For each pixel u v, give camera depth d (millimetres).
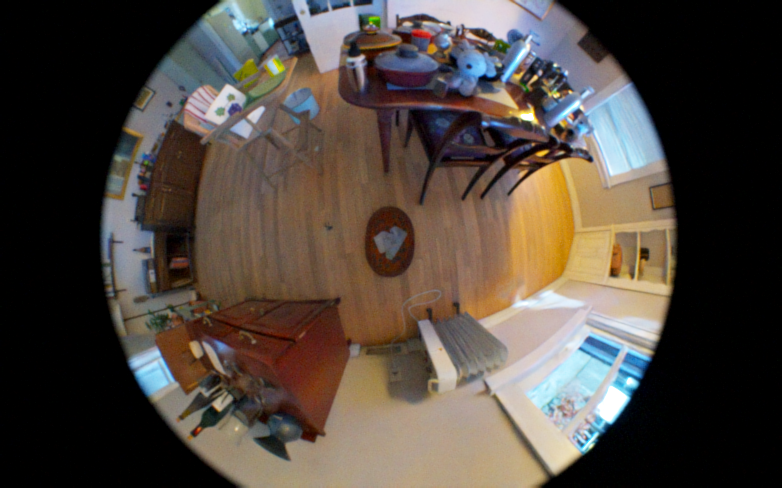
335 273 1041
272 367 239
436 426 281
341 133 1080
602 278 456
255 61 1048
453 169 1066
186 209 845
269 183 927
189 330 232
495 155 565
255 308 669
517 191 1062
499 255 1043
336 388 516
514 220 1053
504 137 617
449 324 808
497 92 306
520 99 308
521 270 1037
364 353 917
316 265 1042
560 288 869
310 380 376
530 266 1038
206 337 234
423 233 1050
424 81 267
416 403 436
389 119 491
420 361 764
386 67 229
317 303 837
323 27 471
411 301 1033
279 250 1046
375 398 495
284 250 1046
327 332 667
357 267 1042
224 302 1024
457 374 432
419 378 612
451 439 200
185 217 835
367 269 1042
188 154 697
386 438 253
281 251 1046
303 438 182
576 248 946
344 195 1060
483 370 422
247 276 1037
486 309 1027
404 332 1024
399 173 1065
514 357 504
